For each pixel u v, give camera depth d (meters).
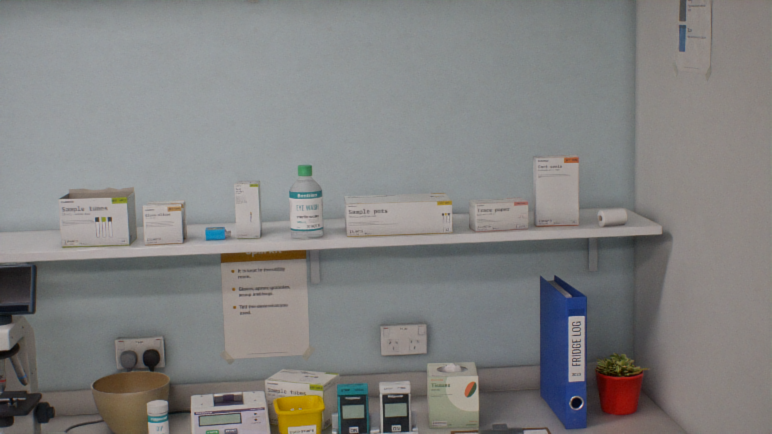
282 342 3.002
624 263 3.067
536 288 3.053
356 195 2.967
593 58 2.978
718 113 2.464
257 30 2.880
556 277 2.944
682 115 2.674
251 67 2.892
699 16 2.543
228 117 2.904
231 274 2.962
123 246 2.651
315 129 2.931
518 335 3.066
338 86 2.921
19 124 2.854
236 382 2.989
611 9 2.964
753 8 2.271
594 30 2.968
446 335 3.046
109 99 2.868
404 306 3.023
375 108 2.939
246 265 2.963
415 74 2.937
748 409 2.372
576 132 3.002
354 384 2.651
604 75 2.987
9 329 2.450
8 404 2.466
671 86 2.737
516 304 3.053
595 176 3.024
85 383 2.966
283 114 2.917
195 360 2.987
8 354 2.477
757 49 2.260
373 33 2.911
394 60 2.926
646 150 2.933
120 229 2.650
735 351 2.426
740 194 2.368
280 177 2.940
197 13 2.859
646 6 2.889
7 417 2.493
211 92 2.891
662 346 2.873
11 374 2.592
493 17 2.936
